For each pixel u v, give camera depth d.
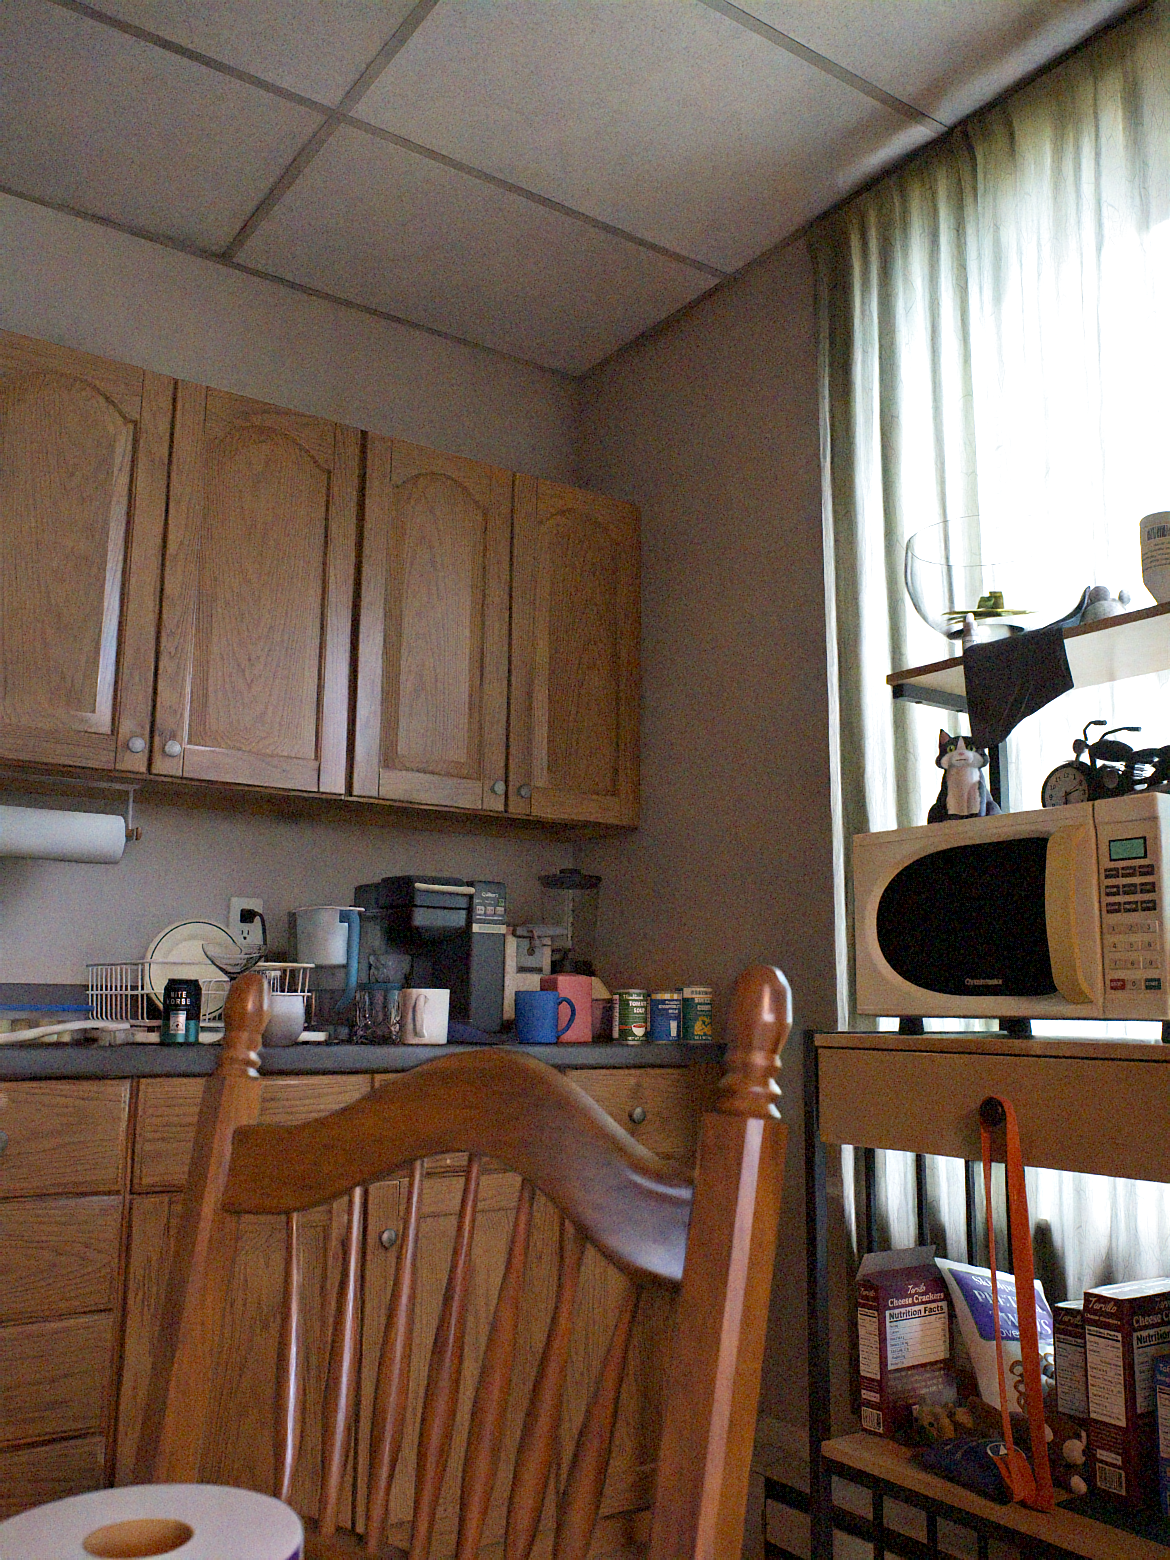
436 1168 2.244
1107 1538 1.357
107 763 2.313
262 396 2.926
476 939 2.609
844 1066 1.678
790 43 2.226
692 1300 0.587
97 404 2.391
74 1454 1.865
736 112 2.404
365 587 2.646
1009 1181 1.439
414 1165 0.788
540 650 2.877
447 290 3.011
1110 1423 1.456
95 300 2.739
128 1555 0.537
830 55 2.257
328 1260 2.113
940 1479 1.523
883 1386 1.672
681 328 3.099
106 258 2.764
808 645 2.634
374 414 3.082
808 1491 2.290
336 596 2.607
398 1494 2.134
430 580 2.736
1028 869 1.547
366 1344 2.129
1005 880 1.573
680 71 2.301
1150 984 1.385
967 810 1.787
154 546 2.411
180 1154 2.002
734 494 2.874
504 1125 0.744
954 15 2.165
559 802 2.845
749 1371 0.577
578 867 3.210
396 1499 2.132
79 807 2.588
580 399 3.429
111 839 2.376
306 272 2.943
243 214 2.736
